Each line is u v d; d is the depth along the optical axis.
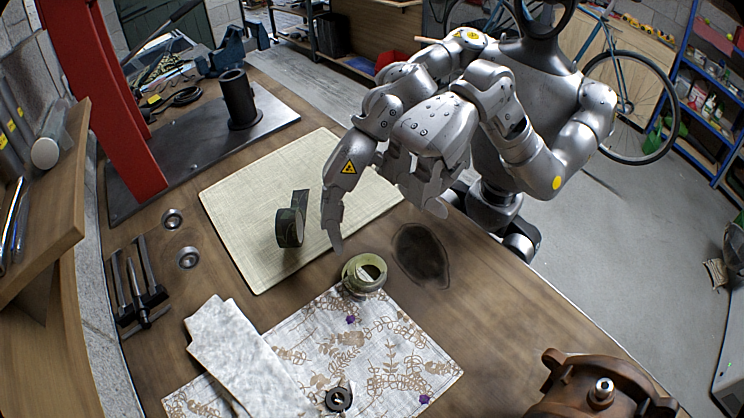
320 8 2.816
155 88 0.997
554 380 0.278
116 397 0.299
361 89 2.618
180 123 0.783
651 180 1.857
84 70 0.358
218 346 0.400
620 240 1.540
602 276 1.406
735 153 1.440
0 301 0.133
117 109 0.446
